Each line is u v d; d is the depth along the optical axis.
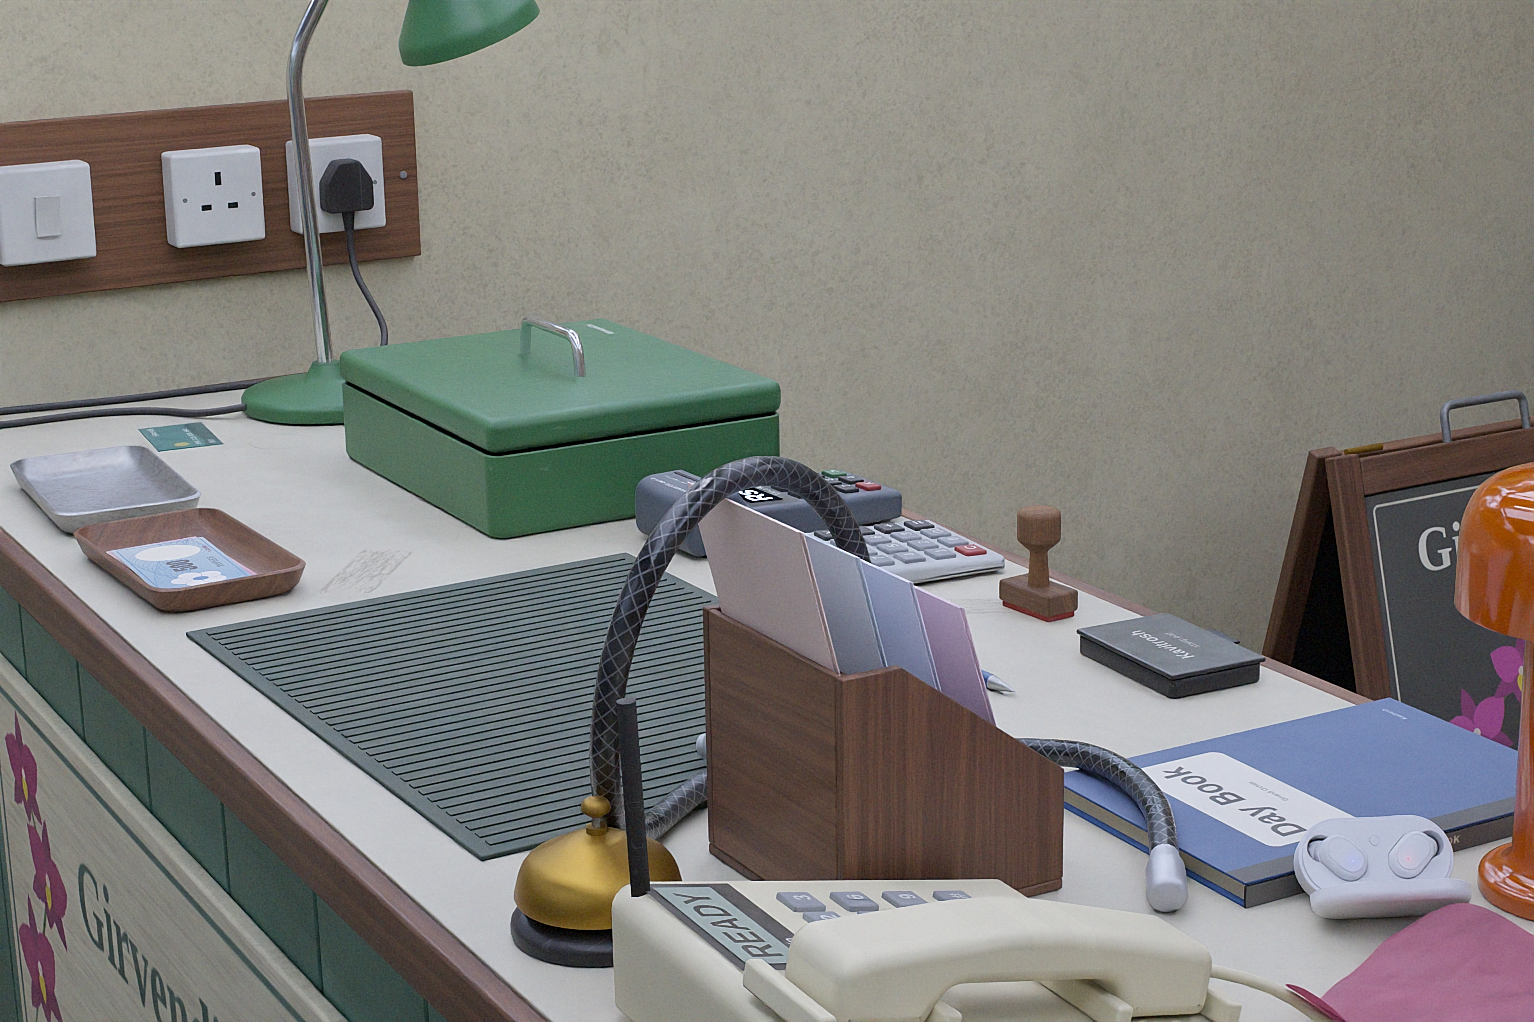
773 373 2.830
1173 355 3.097
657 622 1.694
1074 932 1.048
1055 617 1.694
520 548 1.877
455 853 1.343
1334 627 3.004
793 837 1.256
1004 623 1.692
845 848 1.216
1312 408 3.223
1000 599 1.742
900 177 2.855
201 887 1.610
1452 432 2.954
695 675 1.592
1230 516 3.196
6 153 2.362
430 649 1.650
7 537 1.928
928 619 1.269
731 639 1.282
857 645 1.235
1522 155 3.306
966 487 2.990
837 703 1.200
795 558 1.196
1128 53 2.969
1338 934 1.230
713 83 2.717
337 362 2.303
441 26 2.249
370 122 2.527
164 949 1.707
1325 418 3.237
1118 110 2.979
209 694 1.586
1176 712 1.526
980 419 2.979
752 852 1.296
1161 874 1.252
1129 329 3.056
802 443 2.868
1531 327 3.380
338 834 1.371
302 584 1.802
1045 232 2.966
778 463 1.259
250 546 1.857
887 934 1.022
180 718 1.553
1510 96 3.274
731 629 1.280
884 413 2.912
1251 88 3.067
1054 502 3.057
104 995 1.874
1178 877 1.251
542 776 1.435
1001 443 3.001
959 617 1.239
